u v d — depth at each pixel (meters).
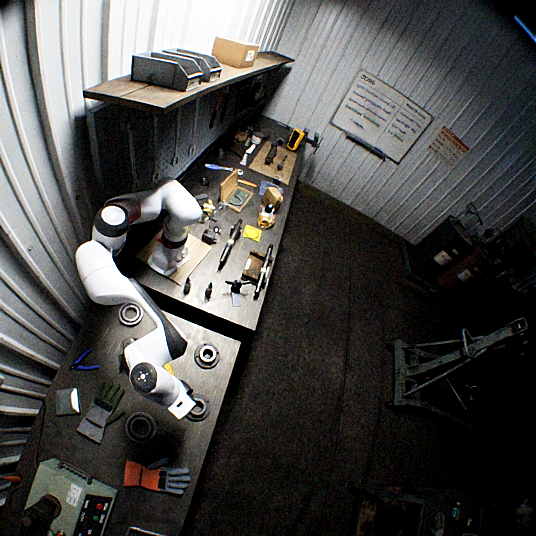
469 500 0.893
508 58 1.070
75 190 0.610
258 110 2.642
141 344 0.559
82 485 0.504
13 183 0.368
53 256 0.620
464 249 2.582
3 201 0.362
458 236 2.516
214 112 1.268
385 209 3.294
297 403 1.844
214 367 0.986
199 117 1.146
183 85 0.503
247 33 1.128
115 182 0.729
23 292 0.526
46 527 0.366
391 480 1.649
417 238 3.494
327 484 1.529
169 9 0.478
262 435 1.631
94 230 0.590
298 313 2.308
